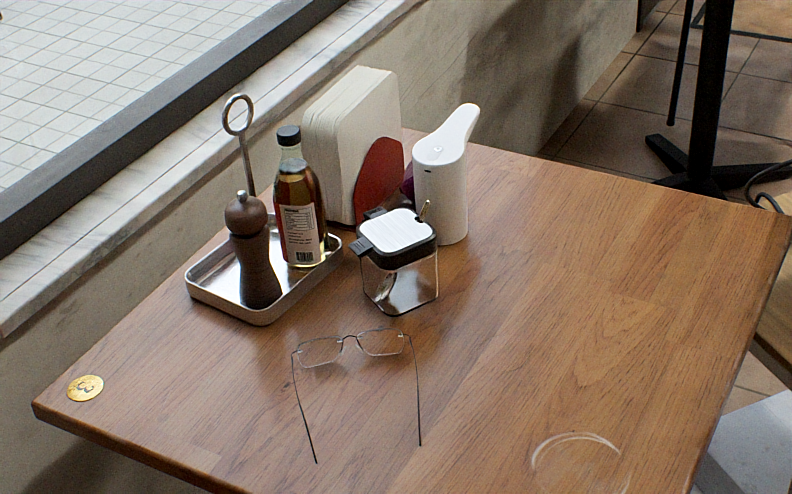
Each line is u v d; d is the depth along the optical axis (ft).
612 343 3.961
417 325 4.102
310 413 3.753
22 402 4.555
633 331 4.008
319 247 4.310
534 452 3.551
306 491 3.468
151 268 5.108
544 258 4.399
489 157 5.053
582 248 4.440
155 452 3.644
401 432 3.656
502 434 3.623
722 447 5.645
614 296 4.179
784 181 9.063
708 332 3.981
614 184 4.811
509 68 8.533
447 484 3.460
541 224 4.593
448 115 7.714
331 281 4.352
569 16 9.490
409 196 4.666
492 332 4.046
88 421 3.780
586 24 9.964
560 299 4.182
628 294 4.184
